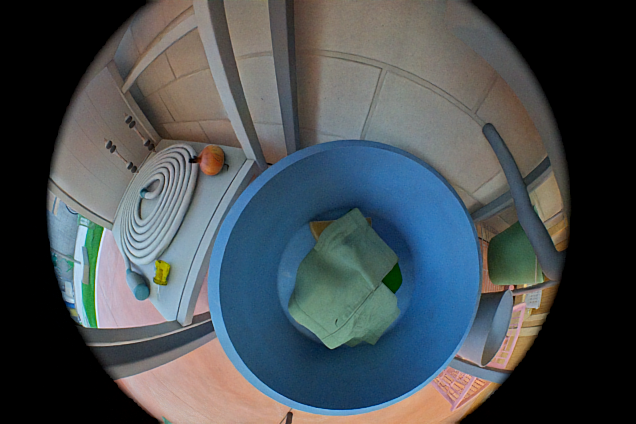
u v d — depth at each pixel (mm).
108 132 161
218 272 143
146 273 214
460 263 176
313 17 107
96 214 163
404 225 314
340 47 154
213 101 326
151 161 348
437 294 201
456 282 170
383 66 162
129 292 291
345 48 153
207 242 260
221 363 256
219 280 140
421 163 212
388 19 75
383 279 232
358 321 194
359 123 292
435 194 220
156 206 271
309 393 93
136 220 252
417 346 145
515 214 187
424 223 264
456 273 178
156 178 321
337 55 172
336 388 108
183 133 516
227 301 141
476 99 103
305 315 208
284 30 115
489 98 78
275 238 269
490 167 181
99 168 168
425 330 165
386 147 223
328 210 351
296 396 83
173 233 252
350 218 292
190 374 194
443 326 138
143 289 174
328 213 352
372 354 184
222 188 313
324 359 180
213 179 325
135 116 250
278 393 79
